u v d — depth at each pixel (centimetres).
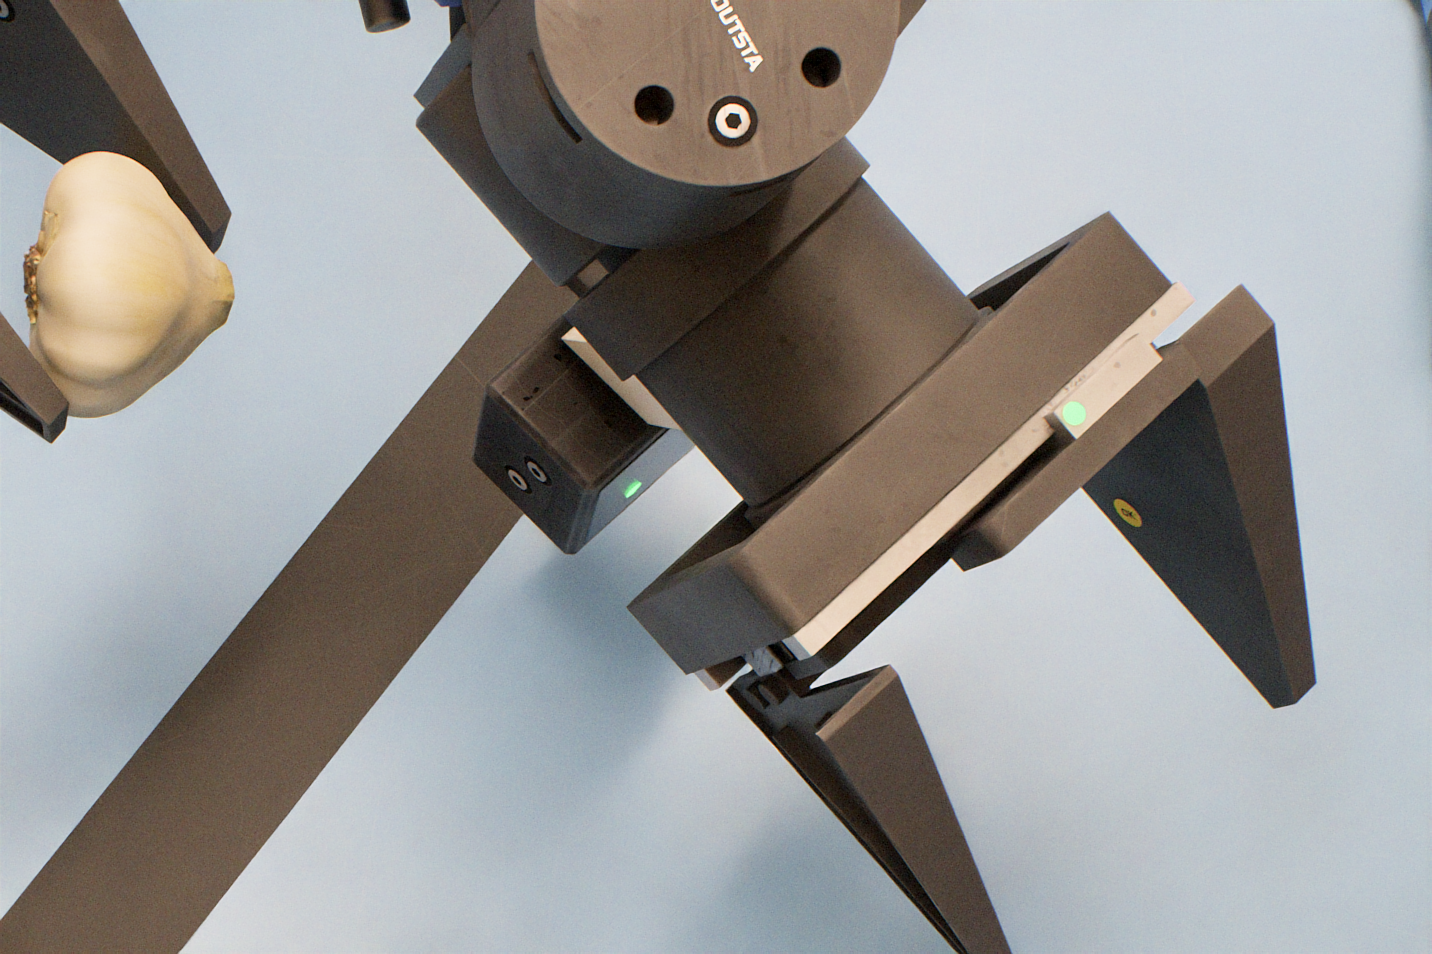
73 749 83.9
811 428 67.5
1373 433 86.5
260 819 83.3
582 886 82.8
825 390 67.2
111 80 69.6
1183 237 88.1
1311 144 88.9
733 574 66.4
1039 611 85.0
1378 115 89.2
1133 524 74.3
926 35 89.9
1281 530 71.3
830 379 67.2
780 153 59.9
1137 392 67.0
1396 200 88.4
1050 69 89.6
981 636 84.8
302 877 82.9
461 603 85.0
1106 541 85.6
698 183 59.8
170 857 83.0
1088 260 67.4
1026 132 89.0
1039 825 83.3
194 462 86.2
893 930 82.5
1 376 68.8
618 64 59.6
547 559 85.4
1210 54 89.7
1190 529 72.5
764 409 67.7
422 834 83.2
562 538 78.9
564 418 75.5
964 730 84.1
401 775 83.7
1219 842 83.2
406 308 87.5
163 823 83.3
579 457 75.3
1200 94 89.4
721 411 68.3
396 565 85.3
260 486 86.0
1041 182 88.6
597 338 69.1
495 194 68.6
